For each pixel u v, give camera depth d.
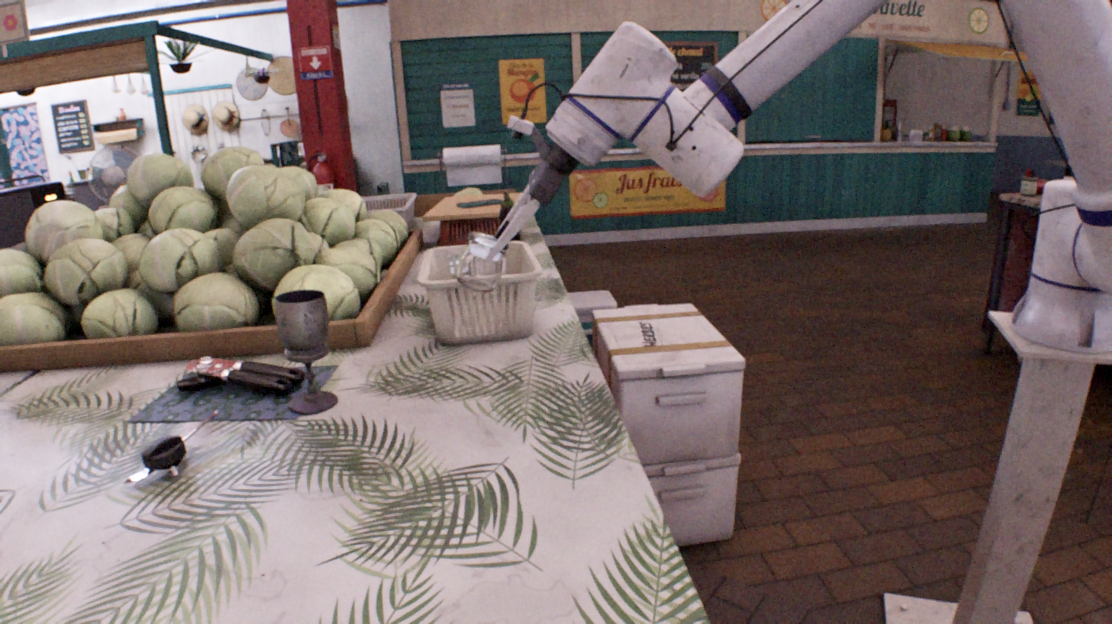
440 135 5.632
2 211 1.749
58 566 0.524
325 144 4.349
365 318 1.090
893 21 5.688
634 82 0.806
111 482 0.673
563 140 0.838
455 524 0.597
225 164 1.411
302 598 0.499
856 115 5.966
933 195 6.325
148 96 7.080
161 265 1.120
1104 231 0.773
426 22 5.277
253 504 0.634
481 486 0.659
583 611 0.480
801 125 5.941
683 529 1.777
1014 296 2.981
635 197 5.978
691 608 0.476
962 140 6.342
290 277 1.117
